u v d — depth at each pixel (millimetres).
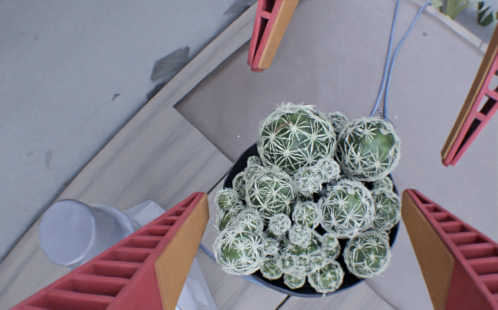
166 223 135
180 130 530
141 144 529
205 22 555
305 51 553
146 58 508
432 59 534
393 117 510
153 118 540
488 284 82
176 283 119
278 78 542
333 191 154
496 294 75
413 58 537
